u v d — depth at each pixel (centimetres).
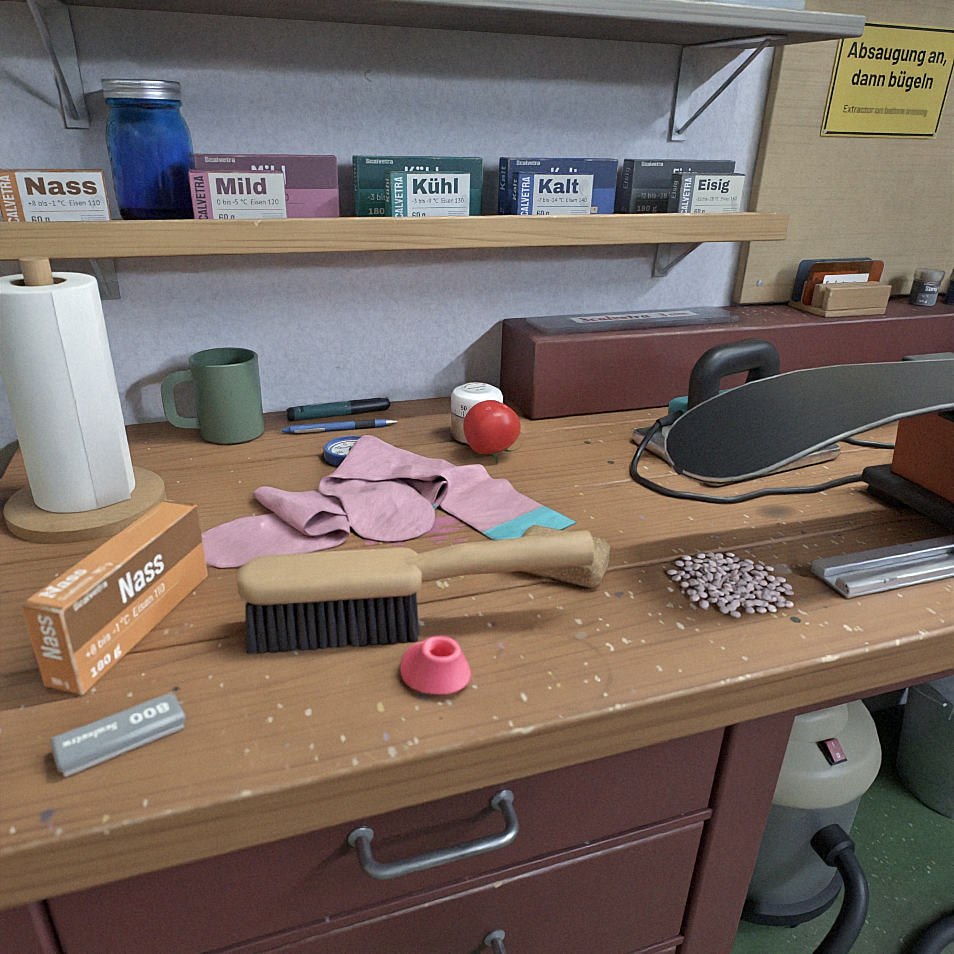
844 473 84.5
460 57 87.4
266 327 93.2
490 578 63.4
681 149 100.8
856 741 113.5
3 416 87.8
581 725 49.4
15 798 42.1
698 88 98.1
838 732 113.5
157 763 44.6
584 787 60.6
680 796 65.4
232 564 63.9
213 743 46.1
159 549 55.5
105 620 50.6
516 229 83.5
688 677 52.7
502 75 89.7
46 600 47.5
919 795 149.7
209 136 82.6
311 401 99.0
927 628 58.7
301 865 54.0
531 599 60.8
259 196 76.5
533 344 92.8
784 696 55.2
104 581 50.0
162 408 93.2
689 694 51.6
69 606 47.1
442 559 54.3
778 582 63.5
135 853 41.9
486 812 58.0
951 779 142.5
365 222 78.0
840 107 103.3
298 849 53.2
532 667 53.3
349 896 57.0
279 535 68.4
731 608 59.9
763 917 119.5
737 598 61.2
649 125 98.0
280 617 52.9
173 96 73.3
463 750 46.8
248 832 44.0
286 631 53.7
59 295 61.1
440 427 93.9
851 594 62.0
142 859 42.3
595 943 70.9
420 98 87.9
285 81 82.8
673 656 54.8
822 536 71.4
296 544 67.1
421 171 82.1
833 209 110.1
